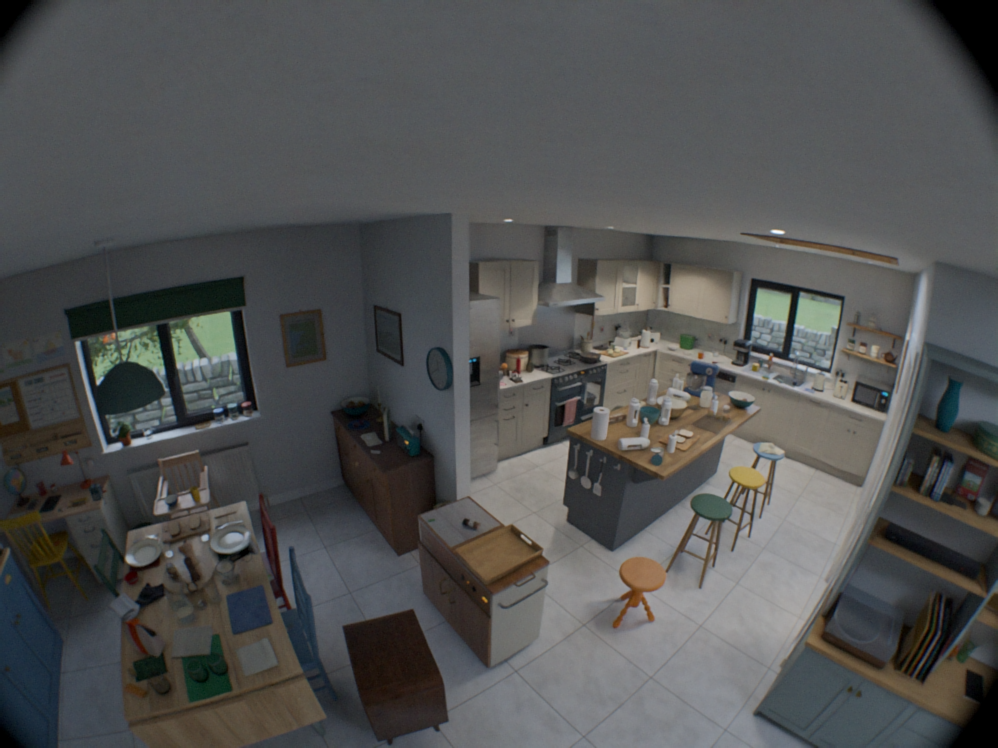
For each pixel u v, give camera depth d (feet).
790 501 12.131
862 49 0.410
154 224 3.962
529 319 15.305
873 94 0.558
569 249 15.917
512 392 14.597
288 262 10.895
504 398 14.455
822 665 4.489
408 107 1.242
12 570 4.746
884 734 3.182
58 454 7.988
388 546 11.023
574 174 2.714
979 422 3.136
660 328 21.123
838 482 12.799
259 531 11.198
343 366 12.794
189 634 5.001
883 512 4.824
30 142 0.632
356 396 13.340
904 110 0.549
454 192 4.089
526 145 1.865
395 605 9.041
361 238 11.799
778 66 0.628
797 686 4.841
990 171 0.548
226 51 0.627
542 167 2.494
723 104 0.970
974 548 3.268
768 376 15.631
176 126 1.017
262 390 11.456
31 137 0.607
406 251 9.582
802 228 4.440
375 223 10.779
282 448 12.283
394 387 11.744
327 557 10.448
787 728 5.044
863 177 1.287
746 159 1.589
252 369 11.119
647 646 7.724
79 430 8.297
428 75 0.958
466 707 6.591
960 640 3.091
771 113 0.935
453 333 8.584
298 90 0.963
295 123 1.285
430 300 9.082
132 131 0.923
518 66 0.898
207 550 6.943
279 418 11.988
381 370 12.333
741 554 10.103
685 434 10.498
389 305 10.953
